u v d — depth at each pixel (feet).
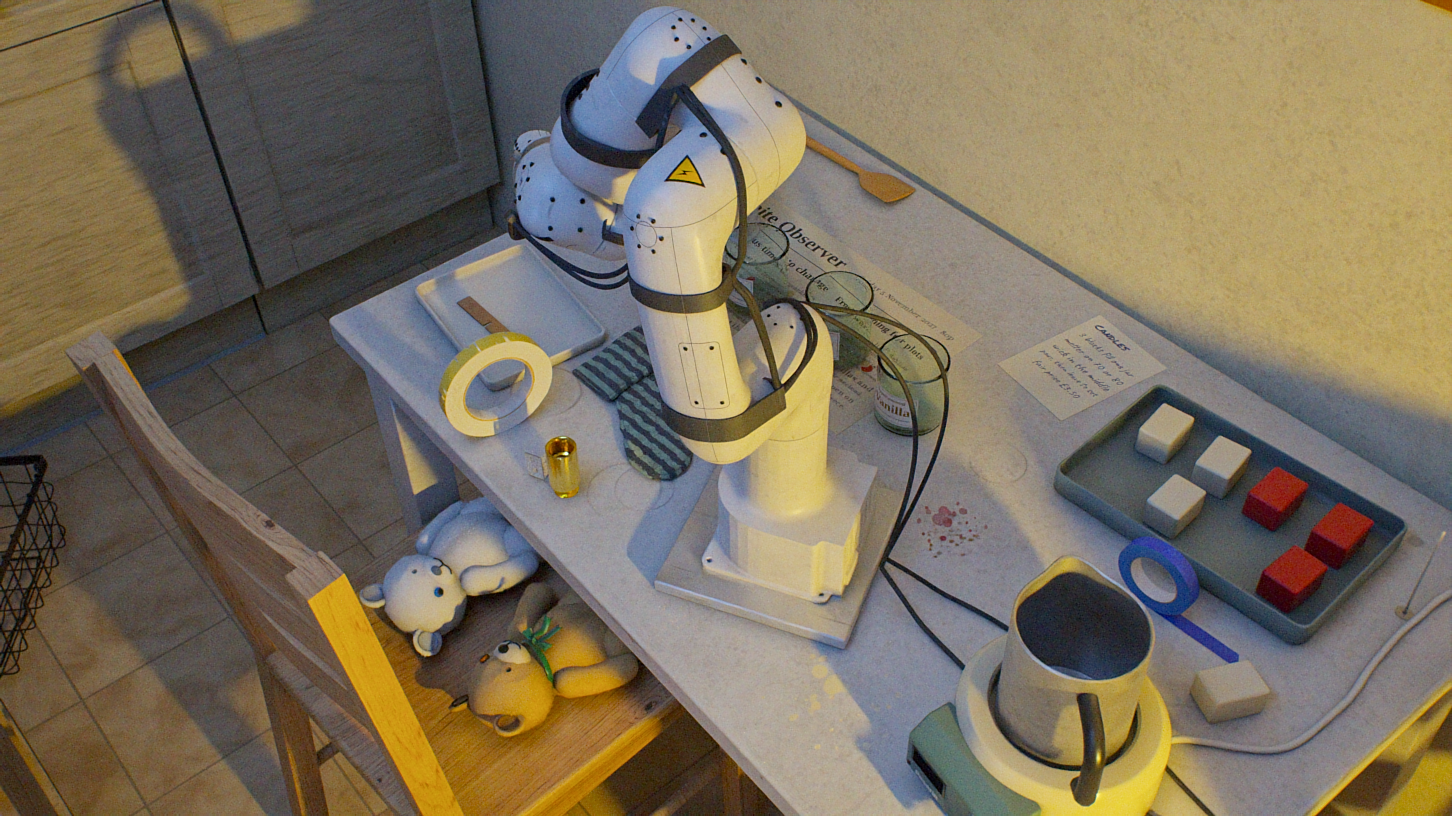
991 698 4.026
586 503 4.815
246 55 7.854
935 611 4.467
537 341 5.375
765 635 4.417
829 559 4.341
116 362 4.399
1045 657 4.059
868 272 5.630
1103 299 5.581
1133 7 4.842
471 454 4.989
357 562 7.849
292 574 3.807
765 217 5.896
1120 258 5.409
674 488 4.853
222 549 4.196
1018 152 5.574
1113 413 5.054
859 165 6.136
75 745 7.113
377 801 6.833
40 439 8.551
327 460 8.393
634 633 4.434
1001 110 5.543
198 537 5.047
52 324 7.973
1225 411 5.049
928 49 5.709
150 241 8.064
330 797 6.858
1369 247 4.568
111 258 7.973
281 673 5.549
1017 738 3.848
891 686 4.278
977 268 5.632
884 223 5.849
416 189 9.033
